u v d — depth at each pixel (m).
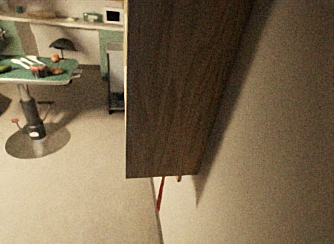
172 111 0.515
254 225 0.394
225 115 0.505
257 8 0.384
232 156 0.473
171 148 0.593
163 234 1.267
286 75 0.316
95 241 1.321
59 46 2.948
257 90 0.384
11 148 1.895
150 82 0.457
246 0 0.388
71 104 2.707
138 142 0.558
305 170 0.284
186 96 0.495
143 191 1.689
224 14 0.396
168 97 0.488
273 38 0.343
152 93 0.474
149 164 0.618
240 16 0.404
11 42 2.865
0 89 2.820
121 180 1.757
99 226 1.404
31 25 3.199
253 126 0.397
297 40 0.297
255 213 0.390
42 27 3.239
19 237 1.292
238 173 0.448
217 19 0.400
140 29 0.387
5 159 1.801
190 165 0.654
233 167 0.468
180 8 0.377
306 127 0.282
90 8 3.243
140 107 0.492
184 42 0.416
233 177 0.468
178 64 0.442
